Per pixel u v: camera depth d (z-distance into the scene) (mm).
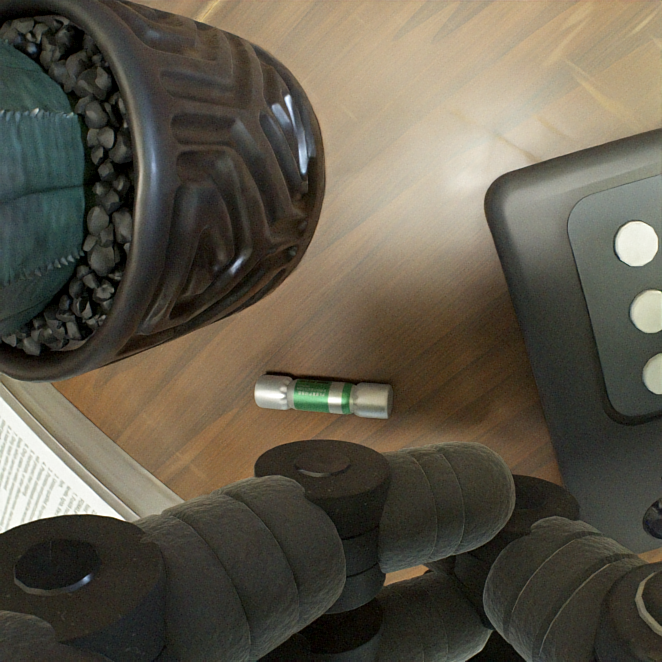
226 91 114
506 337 181
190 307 125
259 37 160
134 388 214
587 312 145
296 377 199
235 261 134
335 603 68
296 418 205
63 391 223
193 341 201
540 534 80
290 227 161
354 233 178
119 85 81
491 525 80
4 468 207
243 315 194
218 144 108
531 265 141
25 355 112
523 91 154
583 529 81
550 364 149
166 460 224
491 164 164
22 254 75
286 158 142
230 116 111
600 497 161
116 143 88
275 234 150
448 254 175
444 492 76
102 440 222
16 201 71
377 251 179
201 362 204
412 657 79
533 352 151
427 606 85
